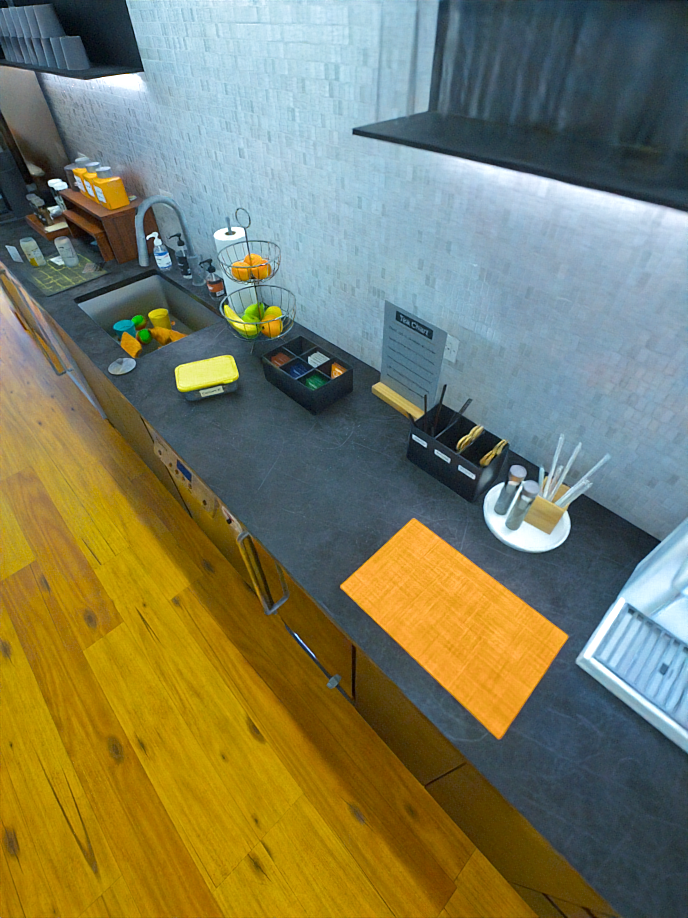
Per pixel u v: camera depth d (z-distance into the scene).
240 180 1.420
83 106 1.999
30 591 1.847
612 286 0.776
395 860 1.252
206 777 1.399
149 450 1.783
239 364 1.461
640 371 0.818
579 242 0.777
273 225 1.420
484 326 1.028
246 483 1.117
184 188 1.716
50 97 2.238
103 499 2.173
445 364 1.188
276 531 1.019
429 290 1.091
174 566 1.916
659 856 0.621
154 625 1.741
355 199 1.108
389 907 1.185
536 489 0.890
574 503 1.053
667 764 0.697
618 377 0.856
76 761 1.431
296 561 0.966
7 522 2.089
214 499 1.216
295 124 1.118
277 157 1.234
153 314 1.994
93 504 2.153
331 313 1.445
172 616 1.765
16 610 1.790
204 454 1.188
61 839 1.293
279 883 1.223
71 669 1.631
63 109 2.195
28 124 2.245
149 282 1.994
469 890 1.204
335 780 1.388
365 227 1.134
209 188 1.583
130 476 2.271
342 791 1.368
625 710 0.753
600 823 0.650
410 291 1.139
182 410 1.311
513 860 0.952
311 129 1.088
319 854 1.265
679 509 0.906
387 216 1.063
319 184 1.171
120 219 1.911
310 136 1.103
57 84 2.084
